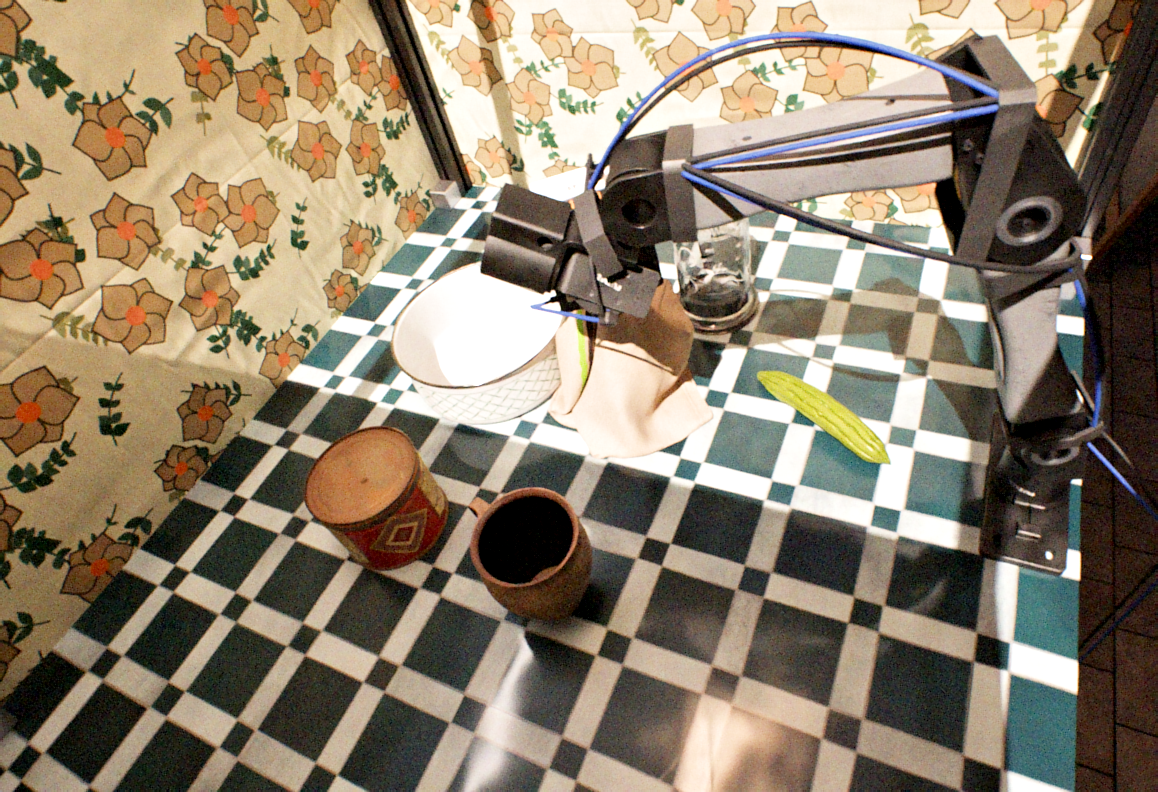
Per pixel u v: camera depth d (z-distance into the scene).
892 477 0.741
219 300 0.911
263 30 0.891
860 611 0.656
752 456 0.793
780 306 0.939
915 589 0.660
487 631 0.716
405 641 0.726
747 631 0.665
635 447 0.801
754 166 0.439
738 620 0.673
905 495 0.725
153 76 0.780
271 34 0.902
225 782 0.665
